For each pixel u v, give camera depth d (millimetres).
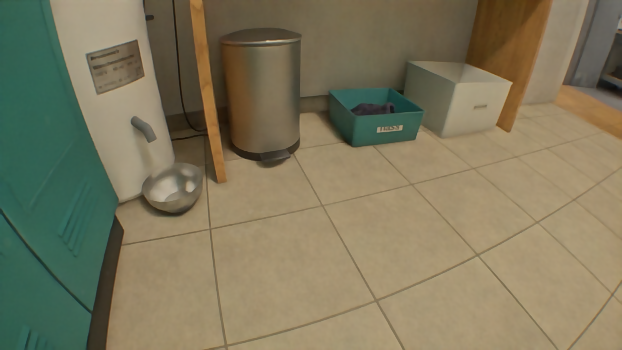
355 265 580
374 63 1200
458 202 752
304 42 1044
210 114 670
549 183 840
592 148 1121
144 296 483
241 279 540
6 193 217
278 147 888
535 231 647
